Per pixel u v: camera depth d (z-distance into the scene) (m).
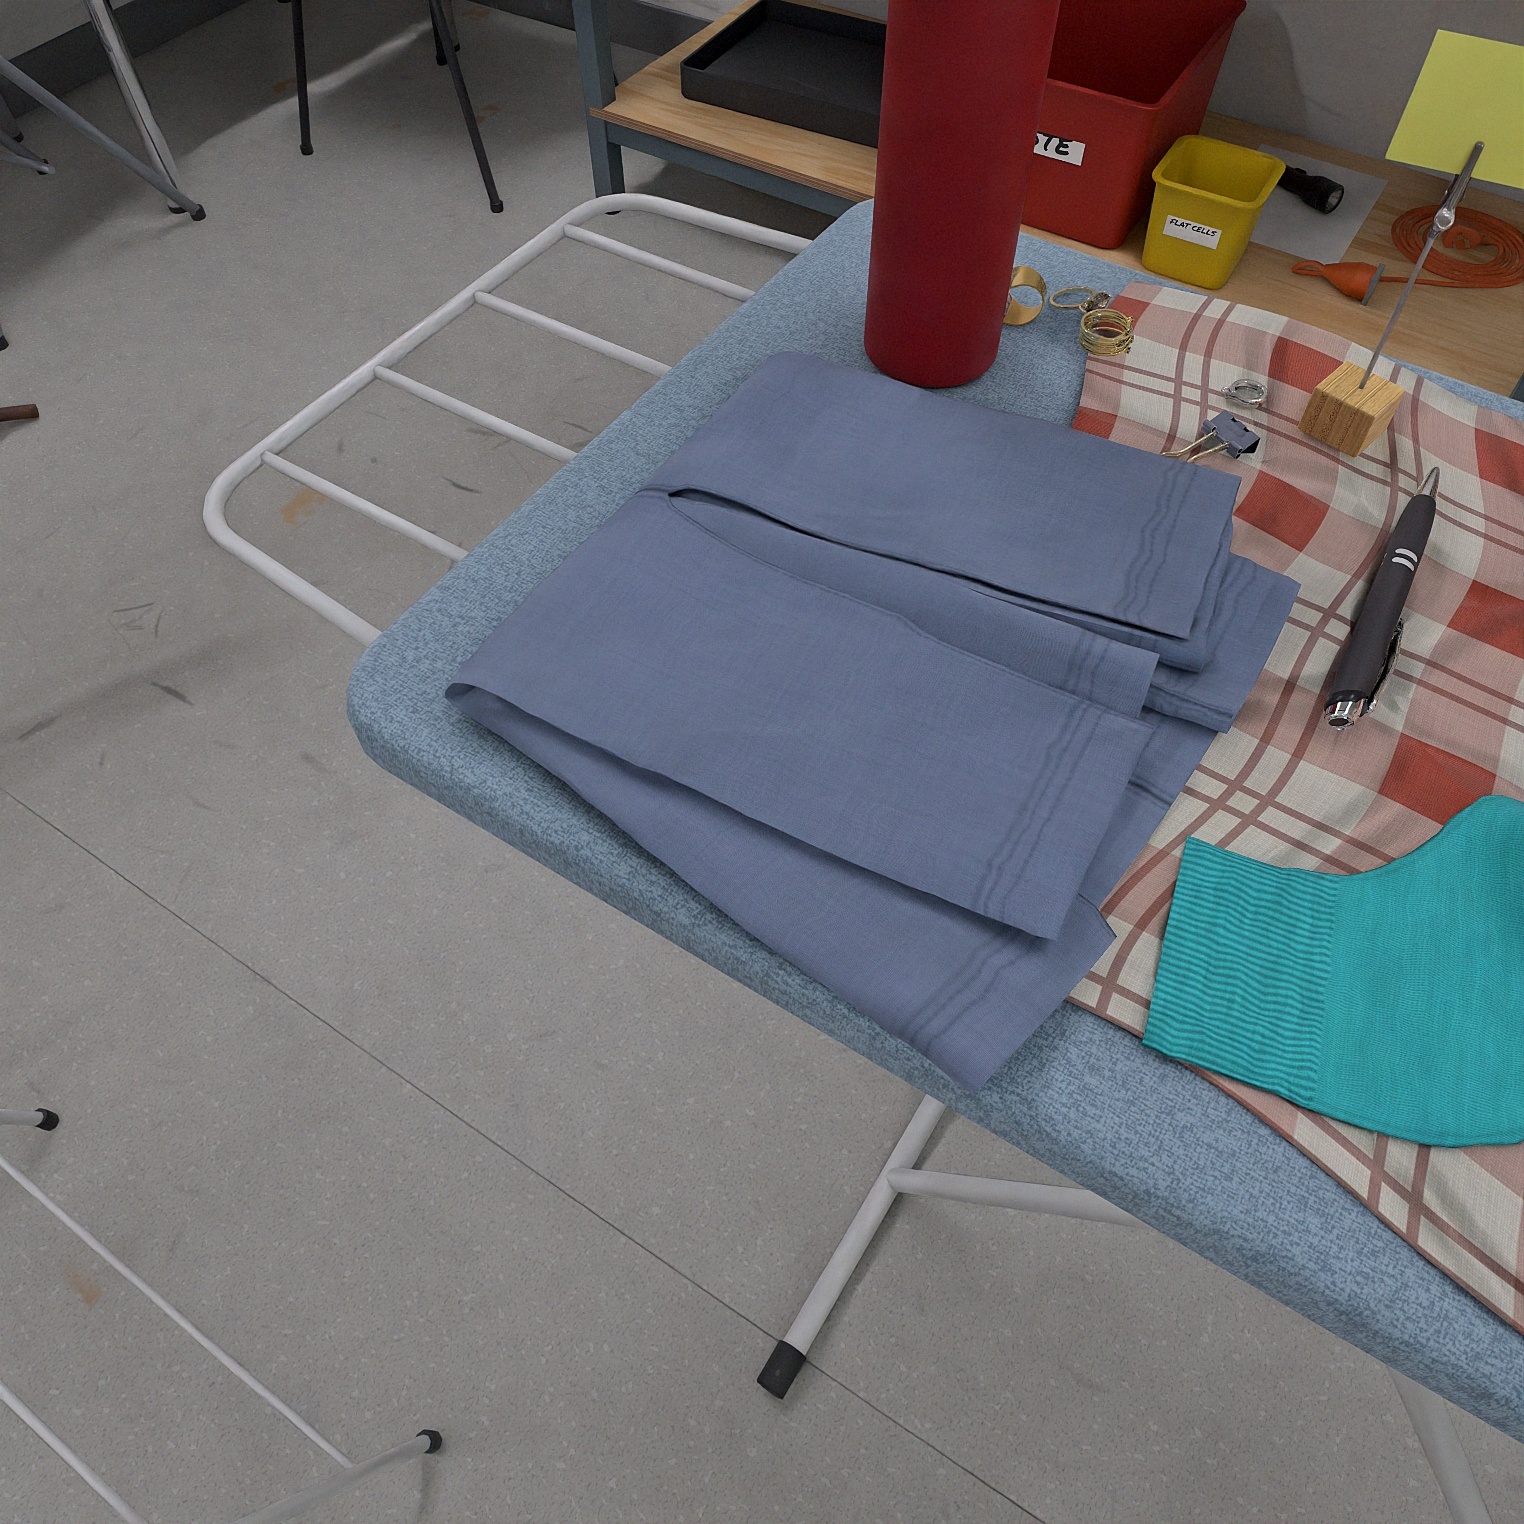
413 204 2.181
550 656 0.372
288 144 2.318
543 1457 1.014
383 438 1.794
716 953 0.339
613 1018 1.250
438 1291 1.093
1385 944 0.325
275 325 1.966
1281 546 0.418
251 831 1.387
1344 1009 0.314
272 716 1.486
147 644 1.557
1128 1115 0.301
